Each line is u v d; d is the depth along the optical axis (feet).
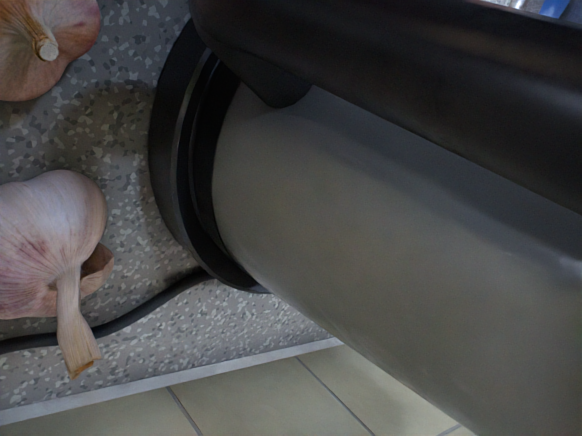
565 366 0.392
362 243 0.506
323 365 1.173
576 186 0.210
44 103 0.596
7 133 0.587
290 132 0.560
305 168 0.546
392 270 0.487
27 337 0.708
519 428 0.444
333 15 0.285
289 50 0.317
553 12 2.052
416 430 1.069
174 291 0.834
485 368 0.443
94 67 0.612
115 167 0.691
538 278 0.401
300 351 1.186
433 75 0.244
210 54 0.615
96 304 0.778
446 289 0.451
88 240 0.567
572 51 0.209
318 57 0.299
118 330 0.788
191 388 0.957
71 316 0.539
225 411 0.932
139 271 0.800
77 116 0.627
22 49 0.446
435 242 0.454
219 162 0.642
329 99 0.539
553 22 0.226
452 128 0.246
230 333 1.015
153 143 0.685
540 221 0.406
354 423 1.022
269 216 0.594
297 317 1.136
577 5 2.066
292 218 0.567
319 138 0.537
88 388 0.849
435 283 0.457
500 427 0.464
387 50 0.261
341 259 0.530
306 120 0.550
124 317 0.793
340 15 0.282
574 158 0.205
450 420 1.143
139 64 0.644
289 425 0.955
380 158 0.493
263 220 0.604
